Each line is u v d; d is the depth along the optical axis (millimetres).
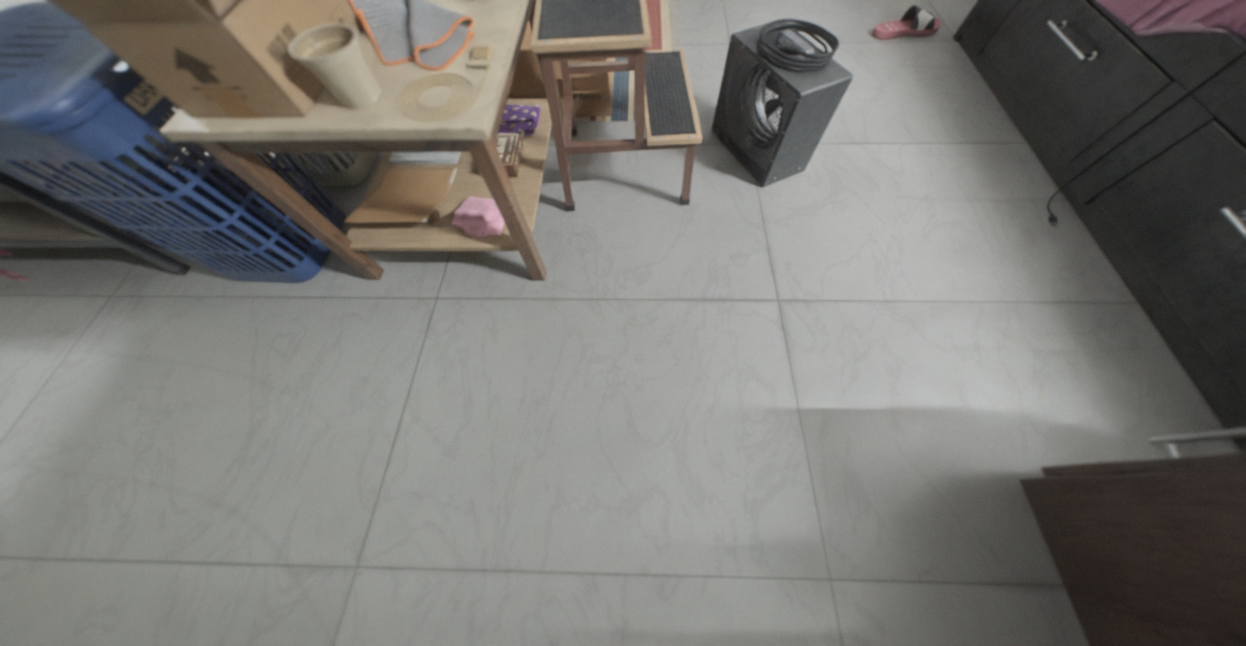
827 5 1609
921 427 800
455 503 751
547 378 868
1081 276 963
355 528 735
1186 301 836
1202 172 813
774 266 997
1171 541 535
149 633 666
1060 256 993
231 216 790
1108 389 829
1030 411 811
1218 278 790
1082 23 1037
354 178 1151
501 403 843
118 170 946
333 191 1159
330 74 536
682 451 788
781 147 996
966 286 957
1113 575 599
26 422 845
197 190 852
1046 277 964
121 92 610
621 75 1400
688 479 763
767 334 907
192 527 742
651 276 991
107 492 774
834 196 1107
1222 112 786
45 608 686
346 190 1160
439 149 625
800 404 828
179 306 978
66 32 626
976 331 899
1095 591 623
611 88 1311
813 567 690
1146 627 560
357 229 919
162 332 944
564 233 1064
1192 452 767
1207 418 796
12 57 594
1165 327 877
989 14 1316
